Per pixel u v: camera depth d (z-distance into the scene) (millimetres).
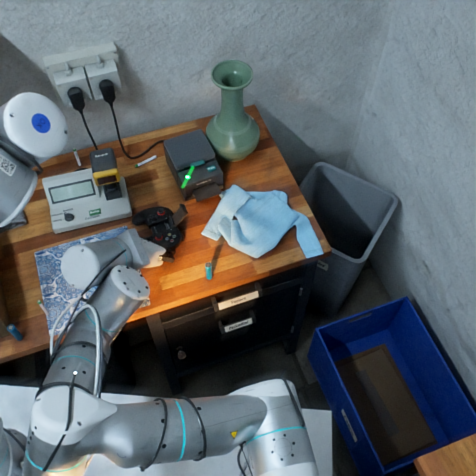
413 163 1884
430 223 1892
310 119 2068
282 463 939
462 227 1696
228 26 1586
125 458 857
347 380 2162
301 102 1975
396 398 2126
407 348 2171
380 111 1994
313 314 2340
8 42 1389
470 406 1835
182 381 2181
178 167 1555
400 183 2004
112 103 1535
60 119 809
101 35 1466
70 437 814
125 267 1200
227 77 1509
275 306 1780
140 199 1615
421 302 2112
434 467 1072
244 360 2230
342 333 2128
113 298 1150
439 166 1739
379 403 2115
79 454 844
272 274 1513
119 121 1737
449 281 1876
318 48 1790
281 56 1757
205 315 1641
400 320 2157
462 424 1919
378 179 2176
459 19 1449
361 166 2286
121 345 2134
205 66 1677
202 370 2206
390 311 2117
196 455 920
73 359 1032
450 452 1087
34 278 1472
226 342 1887
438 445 2050
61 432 804
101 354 945
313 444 1364
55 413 820
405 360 2224
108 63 1484
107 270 1177
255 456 970
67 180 1542
